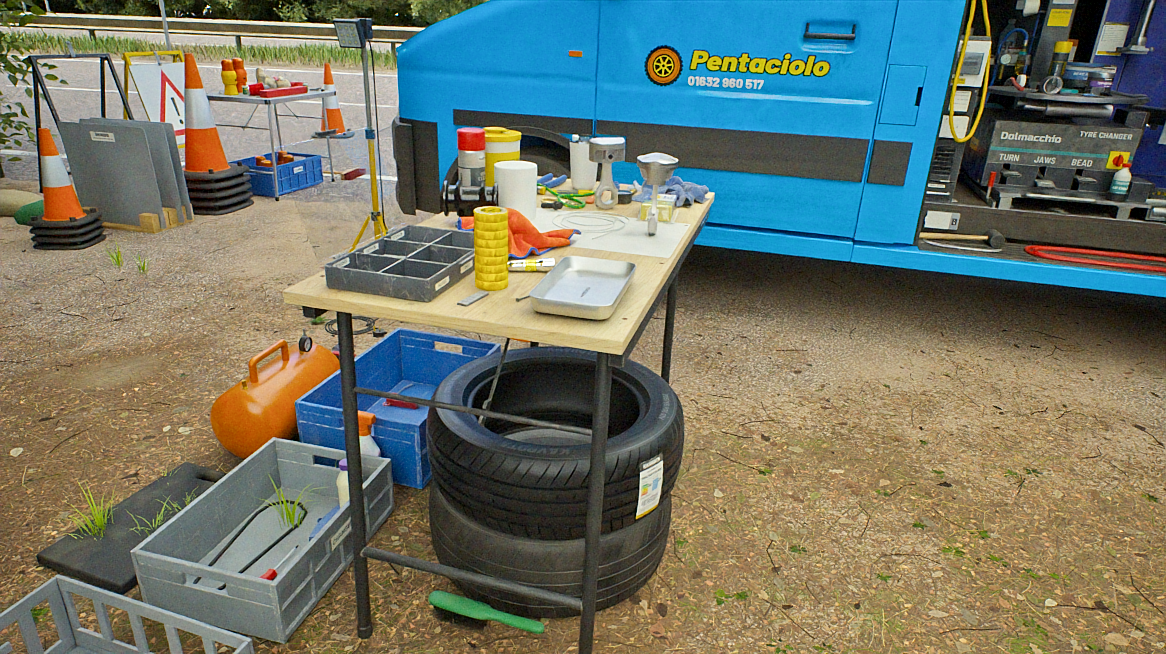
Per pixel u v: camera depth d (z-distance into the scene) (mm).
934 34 2727
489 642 1613
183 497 2007
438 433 1648
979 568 1892
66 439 2303
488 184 1822
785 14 2844
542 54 3168
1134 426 2620
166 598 1626
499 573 1631
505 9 3145
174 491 2030
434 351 2641
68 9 32814
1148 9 3321
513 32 3169
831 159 2976
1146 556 1962
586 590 1395
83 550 1799
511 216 1504
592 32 3075
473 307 1219
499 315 1190
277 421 2125
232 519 1902
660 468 1629
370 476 1886
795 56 2888
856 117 2904
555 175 3376
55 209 4032
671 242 1621
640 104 3126
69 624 1531
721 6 2899
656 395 1804
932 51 2749
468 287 1308
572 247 1560
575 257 1381
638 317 1212
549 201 1946
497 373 1388
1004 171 3145
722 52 2959
